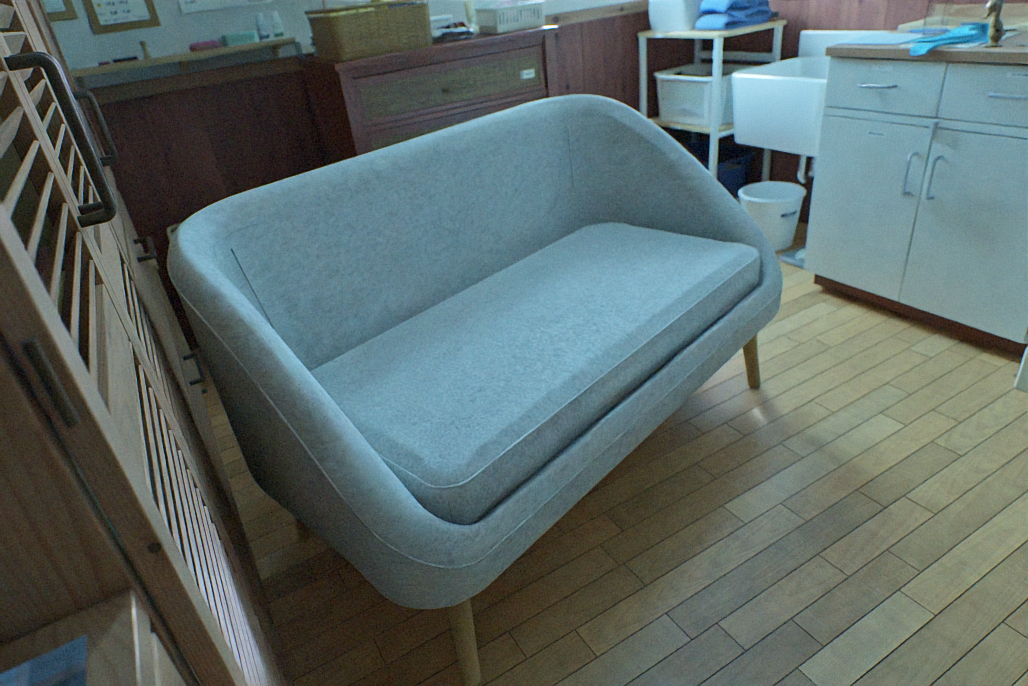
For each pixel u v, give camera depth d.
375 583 1.093
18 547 0.412
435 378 1.313
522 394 1.231
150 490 0.515
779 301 1.775
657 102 3.301
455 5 2.619
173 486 0.669
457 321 1.519
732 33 2.661
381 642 1.345
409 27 2.122
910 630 1.239
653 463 1.726
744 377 2.022
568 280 1.647
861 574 1.358
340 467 1.020
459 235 1.730
